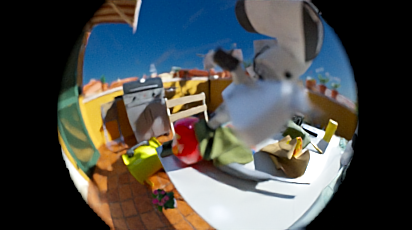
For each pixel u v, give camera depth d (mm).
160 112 1229
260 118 58
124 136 1250
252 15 66
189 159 154
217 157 175
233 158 184
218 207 89
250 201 90
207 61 2017
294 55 68
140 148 615
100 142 760
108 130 941
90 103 534
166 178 691
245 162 177
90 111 551
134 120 946
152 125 1173
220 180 149
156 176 684
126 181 465
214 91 2533
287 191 75
